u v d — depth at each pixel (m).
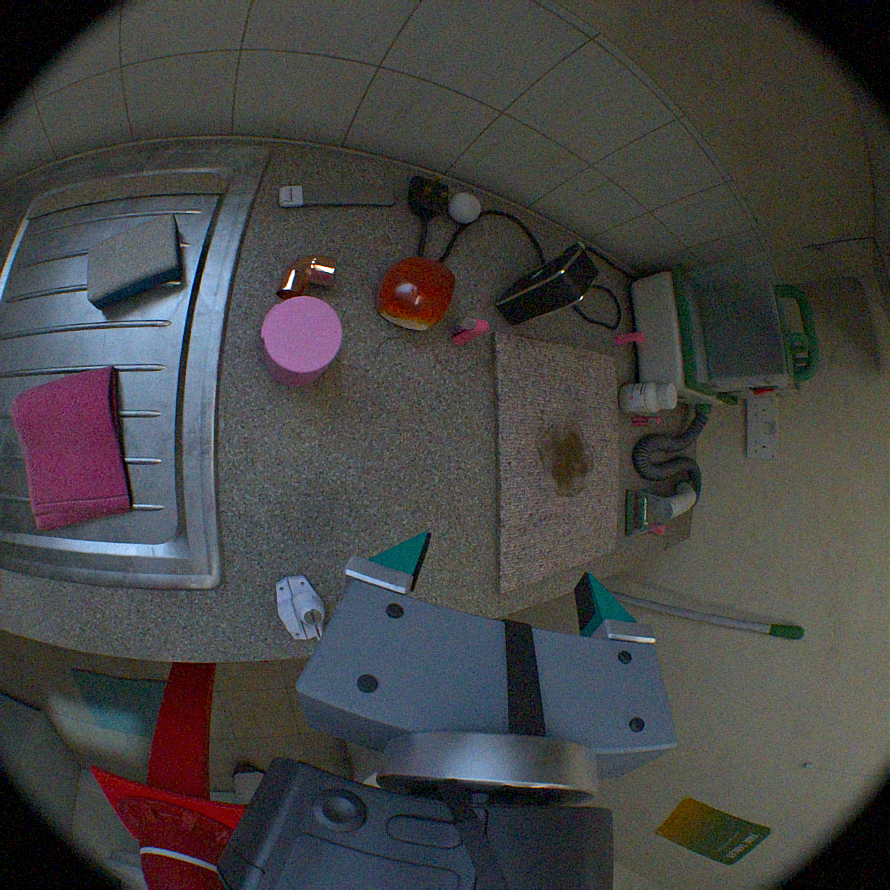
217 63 0.129
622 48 0.138
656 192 0.359
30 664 0.429
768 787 0.272
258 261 0.290
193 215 0.249
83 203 0.163
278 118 0.246
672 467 0.618
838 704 0.230
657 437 0.586
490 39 0.160
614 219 0.455
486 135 0.309
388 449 0.365
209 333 0.270
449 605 0.404
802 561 0.460
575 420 0.489
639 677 0.101
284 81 0.190
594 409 0.511
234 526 0.289
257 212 0.282
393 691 0.087
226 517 0.285
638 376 0.586
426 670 0.096
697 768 0.519
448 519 0.401
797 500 0.494
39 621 0.149
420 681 0.092
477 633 0.114
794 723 0.324
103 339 0.215
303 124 0.266
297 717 1.100
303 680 0.082
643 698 0.091
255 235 0.285
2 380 0.136
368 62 0.188
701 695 0.614
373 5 0.111
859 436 0.350
